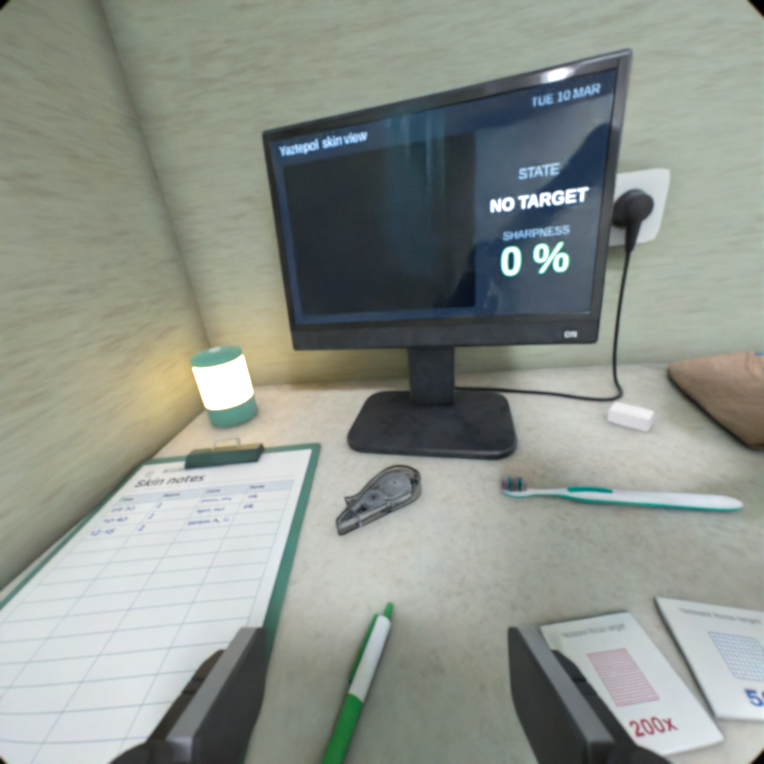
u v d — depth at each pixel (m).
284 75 0.436
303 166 0.387
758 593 0.221
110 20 0.432
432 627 0.221
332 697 0.194
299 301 0.435
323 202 0.393
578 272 0.351
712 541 0.255
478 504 0.310
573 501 0.301
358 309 0.420
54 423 0.341
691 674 0.188
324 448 0.417
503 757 0.166
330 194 0.388
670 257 0.476
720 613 0.209
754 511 0.275
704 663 0.188
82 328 0.374
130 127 0.455
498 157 0.339
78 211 0.378
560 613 0.220
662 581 0.232
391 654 0.209
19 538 0.309
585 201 0.332
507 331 0.386
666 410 0.412
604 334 0.525
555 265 0.354
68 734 0.190
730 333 0.508
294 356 0.591
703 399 0.405
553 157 0.328
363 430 0.422
